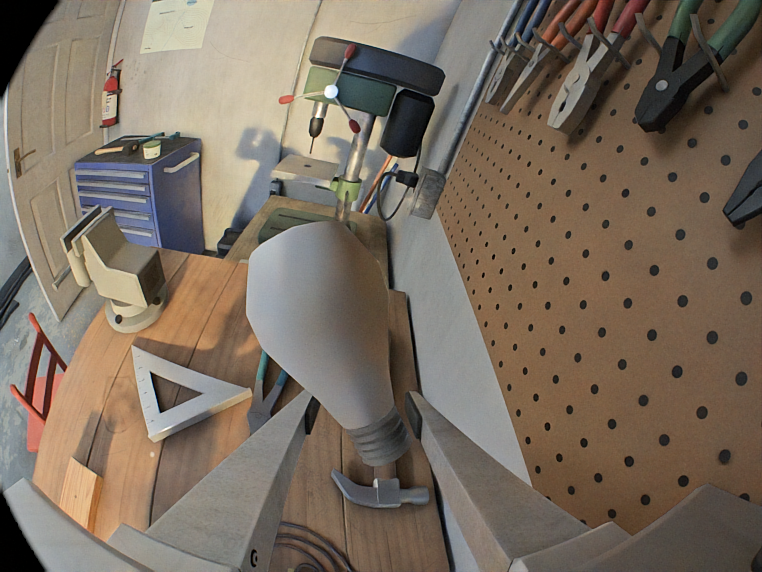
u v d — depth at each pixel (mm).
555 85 225
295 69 974
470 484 60
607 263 163
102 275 234
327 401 98
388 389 110
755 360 70
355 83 548
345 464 337
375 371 102
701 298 101
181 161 906
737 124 75
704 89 89
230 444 281
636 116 118
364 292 95
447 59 823
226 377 346
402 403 450
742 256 81
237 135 1102
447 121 648
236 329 413
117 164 591
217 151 1116
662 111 101
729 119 79
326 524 263
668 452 99
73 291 708
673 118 114
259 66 903
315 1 758
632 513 103
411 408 115
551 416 184
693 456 86
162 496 174
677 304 114
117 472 148
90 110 471
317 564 215
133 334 291
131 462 173
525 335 230
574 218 195
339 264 89
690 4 62
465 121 501
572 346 180
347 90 556
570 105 171
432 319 506
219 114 990
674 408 104
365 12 860
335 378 92
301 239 87
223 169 1194
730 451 69
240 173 1244
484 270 313
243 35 759
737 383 76
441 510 344
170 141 872
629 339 140
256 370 380
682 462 90
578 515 135
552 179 224
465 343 377
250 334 420
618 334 147
